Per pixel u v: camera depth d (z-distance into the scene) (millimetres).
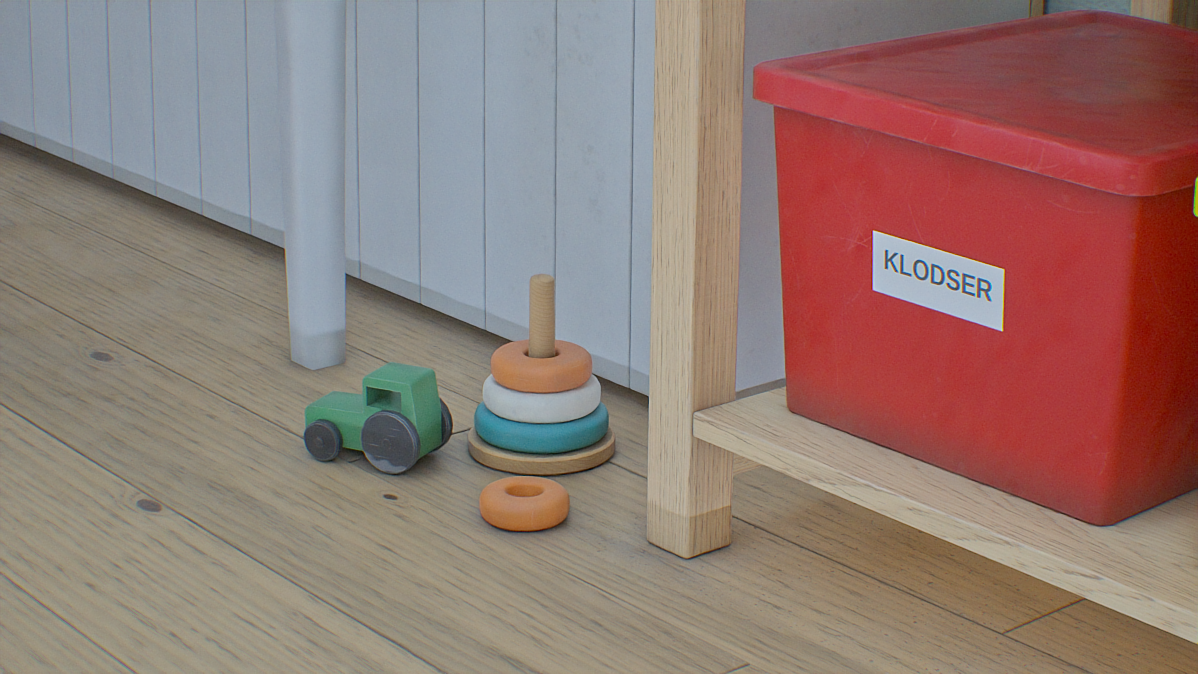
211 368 2063
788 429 1620
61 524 1731
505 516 1725
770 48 1856
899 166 1510
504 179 2060
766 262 1913
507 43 2020
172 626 1571
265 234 2387
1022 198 1437
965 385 1514
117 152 2602
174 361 2080
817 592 1637
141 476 1824
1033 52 1661
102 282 2300
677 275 1631
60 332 2154
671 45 1589
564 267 2020
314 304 2044
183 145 2483
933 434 1547
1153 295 1414
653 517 1704
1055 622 1589
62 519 1740
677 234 1623
